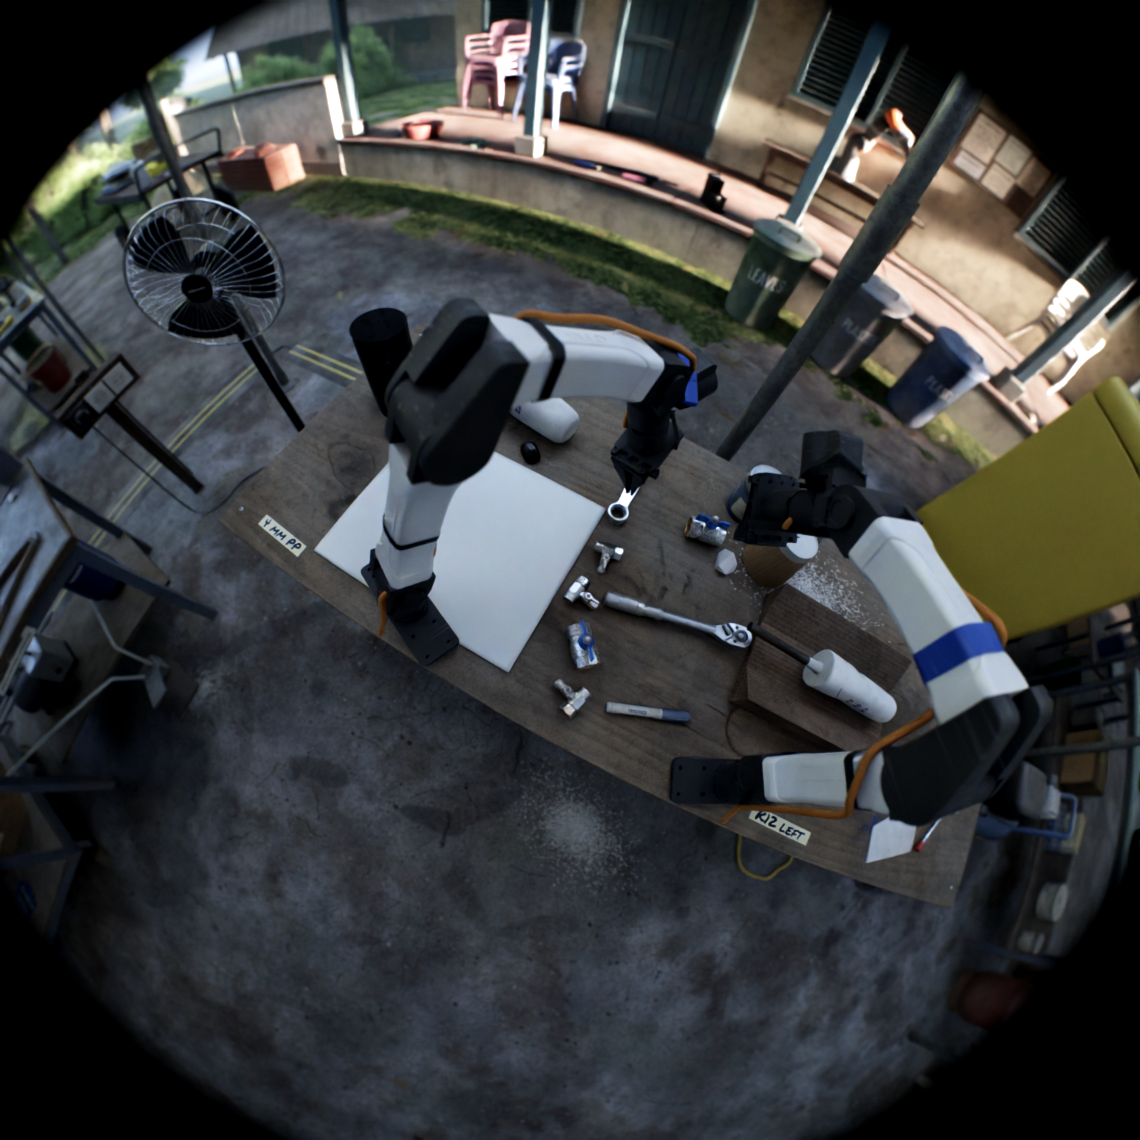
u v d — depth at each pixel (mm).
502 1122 711
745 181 2742
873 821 547
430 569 476
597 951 1039
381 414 749
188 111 2207
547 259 2367
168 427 1597
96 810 932
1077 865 1122
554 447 760
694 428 1884
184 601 1128
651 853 1182
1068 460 941
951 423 2322
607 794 1247
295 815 1098
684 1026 929
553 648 617
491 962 994
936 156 236
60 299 2075
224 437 1603
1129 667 1767
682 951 1051
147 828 965
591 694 597
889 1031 859
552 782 1246
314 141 2574
